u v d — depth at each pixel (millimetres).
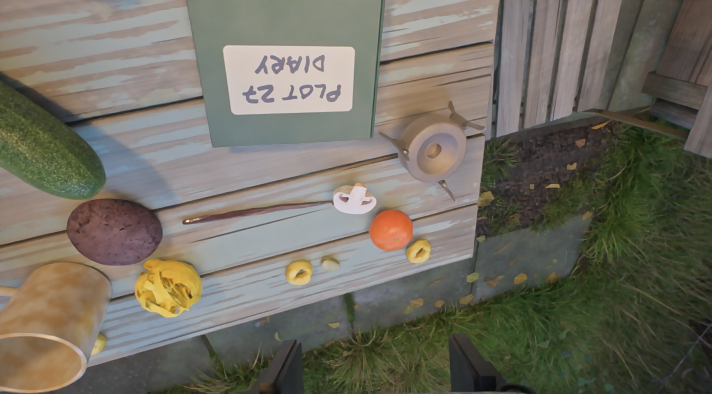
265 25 278
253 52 286
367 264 475
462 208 467
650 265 1970
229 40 278
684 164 1527
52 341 362
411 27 325
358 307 1604
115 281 390
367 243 455
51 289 328
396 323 1741
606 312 2016
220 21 269
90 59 277
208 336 1461
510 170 1395
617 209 1623
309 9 280
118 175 330
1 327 290
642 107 1394
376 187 411
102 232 327
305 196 393
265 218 396
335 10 285
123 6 265
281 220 402
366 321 1673
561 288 1905
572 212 1630
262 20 276
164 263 380
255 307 465
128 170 330
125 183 335
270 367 131
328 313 1573
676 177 1675
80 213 325
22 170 250
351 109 333
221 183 360
